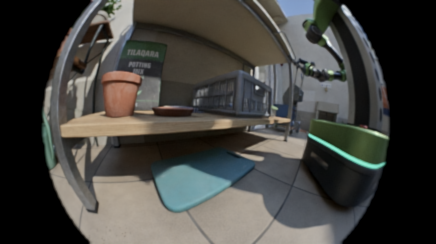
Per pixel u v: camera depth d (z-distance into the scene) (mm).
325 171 172
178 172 300
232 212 185
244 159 434
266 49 644
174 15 325
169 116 228
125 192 163
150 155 417
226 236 115
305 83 1525
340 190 72
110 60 293
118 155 325
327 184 136
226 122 252
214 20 403
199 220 156
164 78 568
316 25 189
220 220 160
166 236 93
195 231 124
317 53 1069
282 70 1929
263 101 438
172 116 231
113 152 330
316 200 142
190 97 713
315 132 296
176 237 98
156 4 194
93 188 91
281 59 727
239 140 813
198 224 144
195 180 274
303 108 1642
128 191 173
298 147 652
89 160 176
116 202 113
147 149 470
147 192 202
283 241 69
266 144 735
